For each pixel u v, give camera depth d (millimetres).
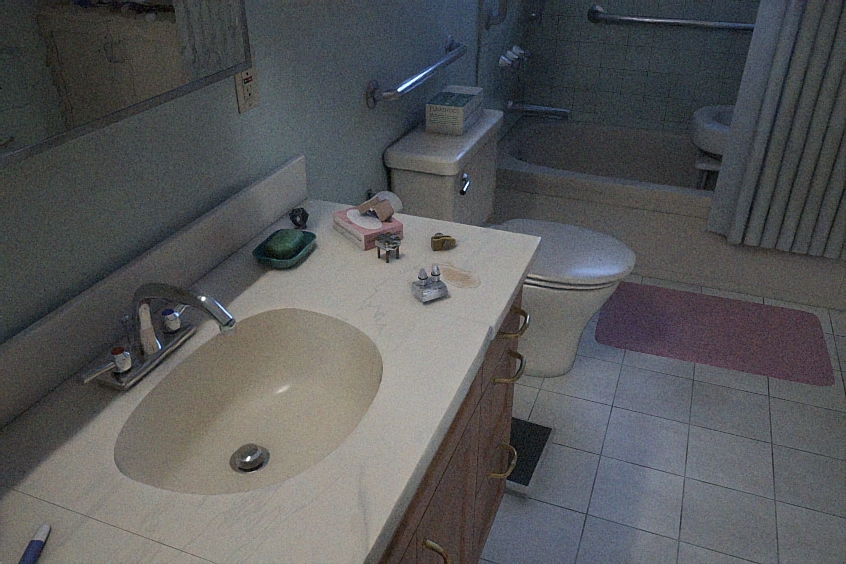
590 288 2039
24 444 894
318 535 774
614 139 3352
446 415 949
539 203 2904
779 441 2062
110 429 919
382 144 1985
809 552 1727
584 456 2007
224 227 1294
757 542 1752
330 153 1702
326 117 1650
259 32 1342
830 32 2179
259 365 1199
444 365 1040
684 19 3009
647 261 2853
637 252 2850
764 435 2084
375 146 1942
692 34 3082
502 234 1414
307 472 855
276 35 1396
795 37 2300
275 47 1401
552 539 1757
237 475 1057
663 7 3073
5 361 902
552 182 2837
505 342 1396
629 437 2075
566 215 2886
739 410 2180
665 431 2097
